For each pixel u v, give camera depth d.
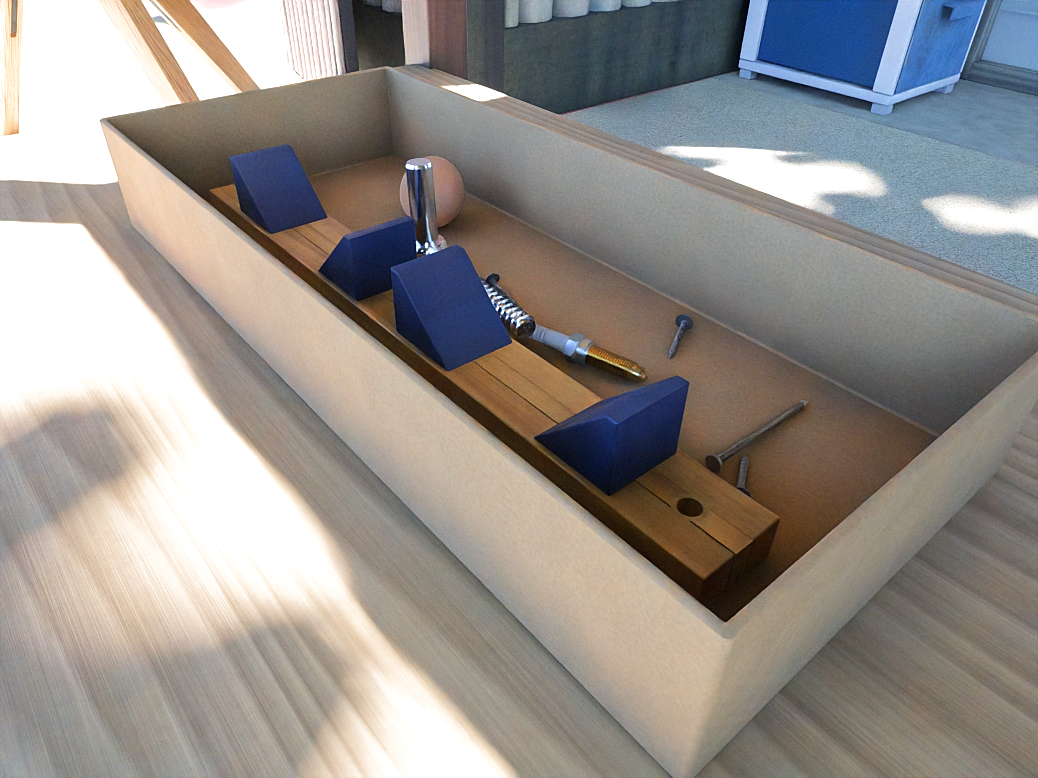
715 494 0.286
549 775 0.226
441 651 0.259
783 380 0.383
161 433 0.350
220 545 0.296
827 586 0.219
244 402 0.369
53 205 0.554
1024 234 1.049
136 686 0.247
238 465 0.333
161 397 0.371
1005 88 1.639
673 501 0.282
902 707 0.245
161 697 0.244
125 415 0.360
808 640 0.239
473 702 0.244
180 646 0.260
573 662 0.247
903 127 1.418
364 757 0.230
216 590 0.279
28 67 1.685
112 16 0.967
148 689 0.247
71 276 0.468
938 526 0.300
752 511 0.279
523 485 0.228
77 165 0.618
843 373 0.376
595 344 0.407
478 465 0.246
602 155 0.447
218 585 0.280
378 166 0.614
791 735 0.237
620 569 0.203
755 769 0.228
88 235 0.515
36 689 0.246
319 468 0.332
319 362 0.329
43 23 2.048
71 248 0.499
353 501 0.316
